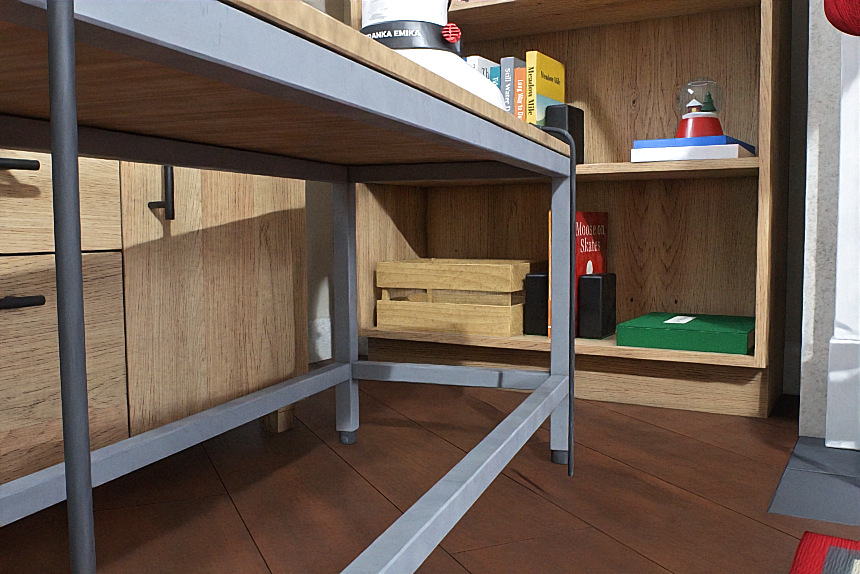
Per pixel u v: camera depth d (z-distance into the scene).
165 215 1.038
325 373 1.180
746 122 1.624
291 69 0.379
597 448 1.238
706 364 1.462
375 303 1.842
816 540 0.852
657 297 1.743
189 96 0.571
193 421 0.885
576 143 1.644
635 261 1.763
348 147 0.958
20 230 0.900
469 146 0.681
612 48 1.755
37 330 0.923
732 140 1.432
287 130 0.782
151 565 0.816
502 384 1.179
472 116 0.664
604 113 1.775
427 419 1.433
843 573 0.780
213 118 0.689
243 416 0.974
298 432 1.347
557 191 1.129
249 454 1.218
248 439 1.304
